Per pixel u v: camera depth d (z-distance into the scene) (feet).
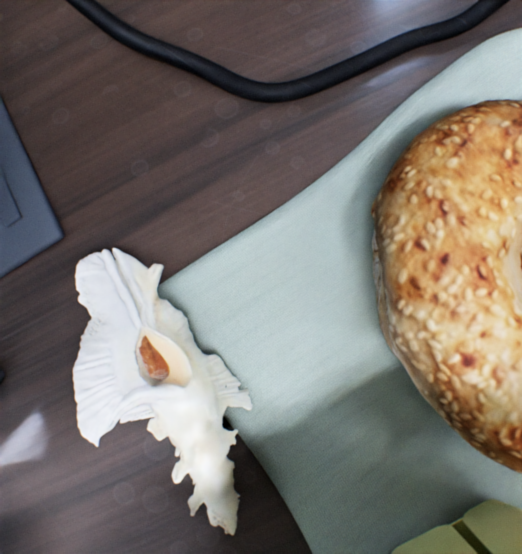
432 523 0.442
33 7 0.597
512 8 0.537
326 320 0.486
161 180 0.533
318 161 0.521
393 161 0.509
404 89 0.528
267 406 0.476
